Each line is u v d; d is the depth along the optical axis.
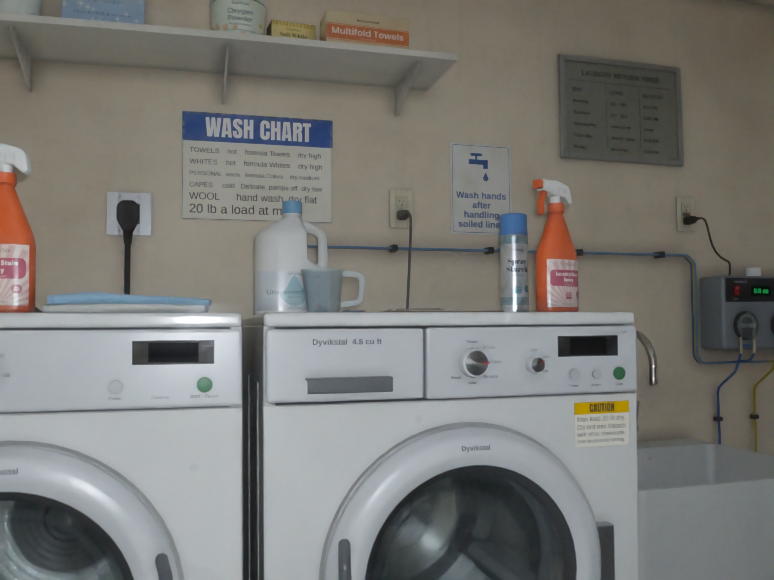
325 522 1.165
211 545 1.115
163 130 1.952
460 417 1.235
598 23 2.335
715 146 2.434
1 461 1.003
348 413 1.184
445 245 2.154
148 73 1.949
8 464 1.004
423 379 1.217
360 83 2.092
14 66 1.858
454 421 1.232
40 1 1.786
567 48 2.299
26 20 1.630
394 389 1.200
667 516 1.628
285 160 2.037
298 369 1.159
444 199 2.160
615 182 2.321
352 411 1.186
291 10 2.063
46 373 1.059
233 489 1.129
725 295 2.277
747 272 2.373
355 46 1.838
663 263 2.355
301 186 2.045
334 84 2.087
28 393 1.051
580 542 1.236
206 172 1.976
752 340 2.291
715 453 2.211
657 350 2.333
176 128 1.962
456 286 2.157
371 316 1.200
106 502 1.035
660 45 2.395
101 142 1.908
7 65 1.853
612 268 2.302
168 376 1.105
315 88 2.071
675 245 2.371
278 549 1.143
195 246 1.960
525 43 2.259
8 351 1.046
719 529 1.667
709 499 1.658
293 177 2.040
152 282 1.926
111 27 1.680
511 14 2.251
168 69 1.958
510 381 1.257
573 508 1.232
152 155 1.941
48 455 1.032
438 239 2.149
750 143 2.475
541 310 1.408
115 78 1.925
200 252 1.963
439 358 1.224
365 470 1.188
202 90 1.985
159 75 1.956
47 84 1.878
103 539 1.051
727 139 2.449
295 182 2.041
